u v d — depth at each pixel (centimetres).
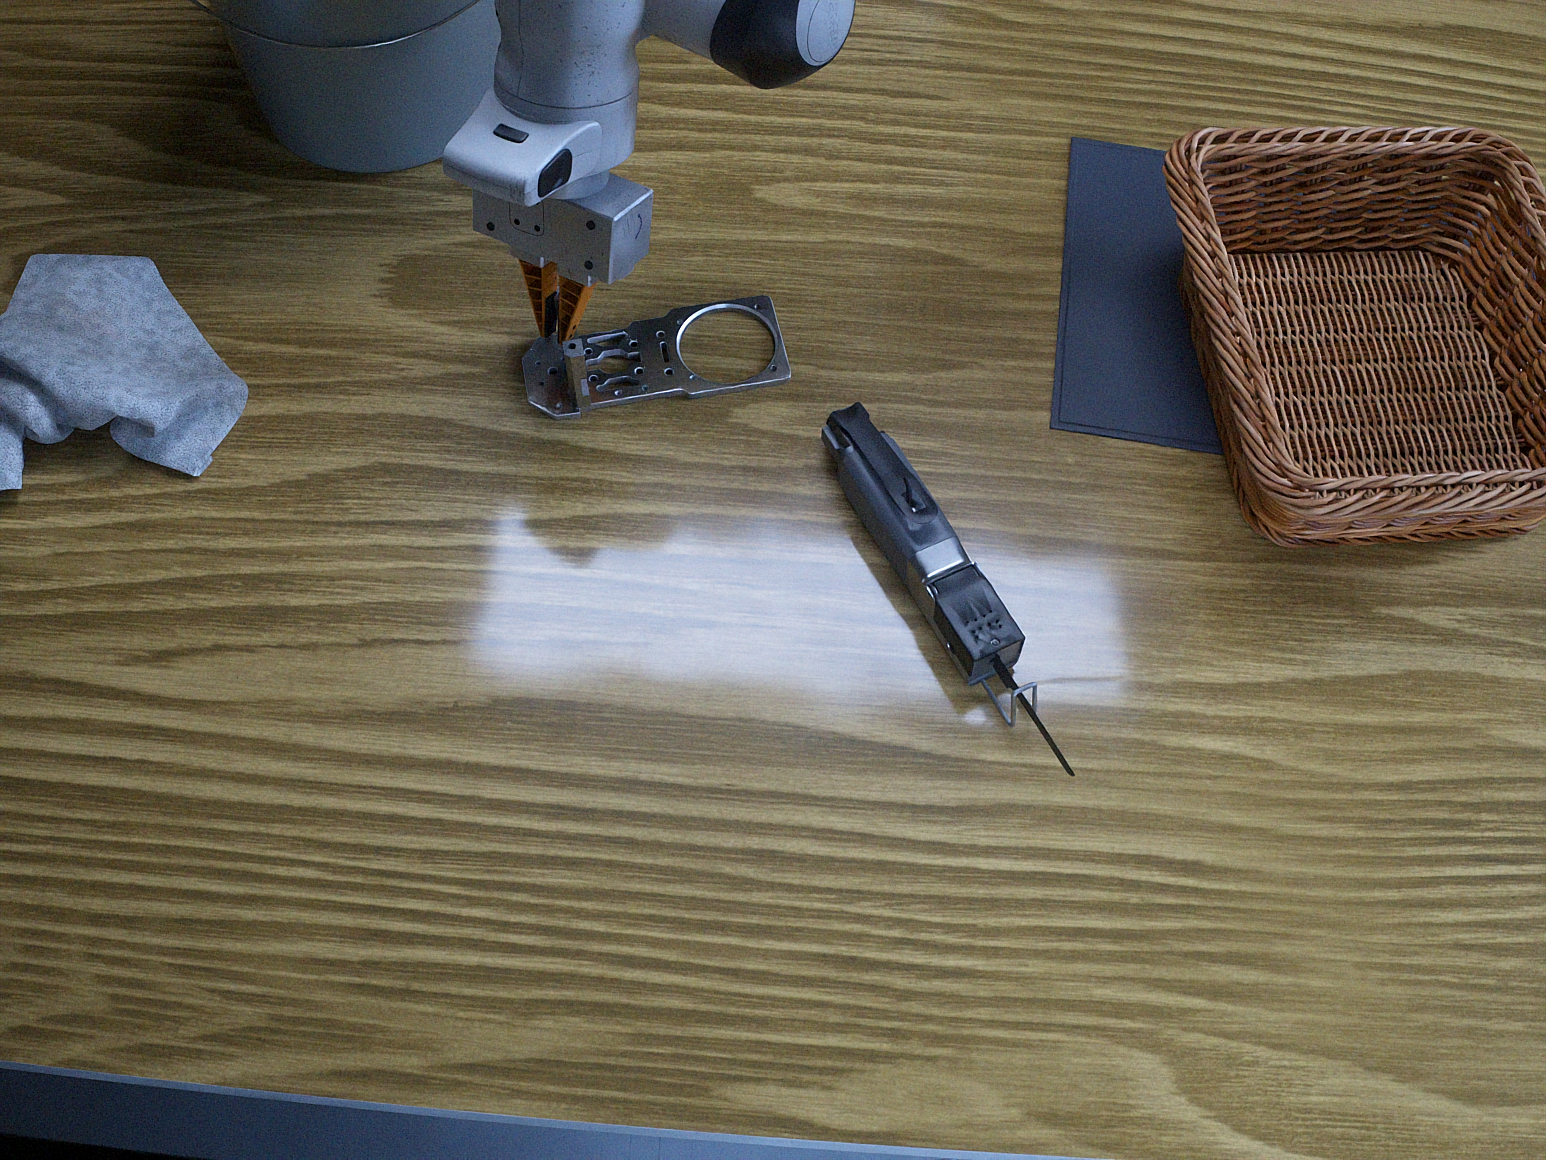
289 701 100.5
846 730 99.7
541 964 93.6
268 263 115.3
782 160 119.2
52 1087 151.8
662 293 113.8
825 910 94.9
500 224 101.1
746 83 122.6
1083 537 105.4
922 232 116.2
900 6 126.5
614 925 94.6
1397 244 113.8
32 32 126.6
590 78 90.1
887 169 118.8
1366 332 110.9
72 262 115.2
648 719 100.0
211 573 104.4
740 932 94.4
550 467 107.6
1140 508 106.4
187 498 106.8
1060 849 96.5
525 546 105.1
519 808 97.6
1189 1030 91.9
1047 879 95.7
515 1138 150.3
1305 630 102.7
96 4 127.9
